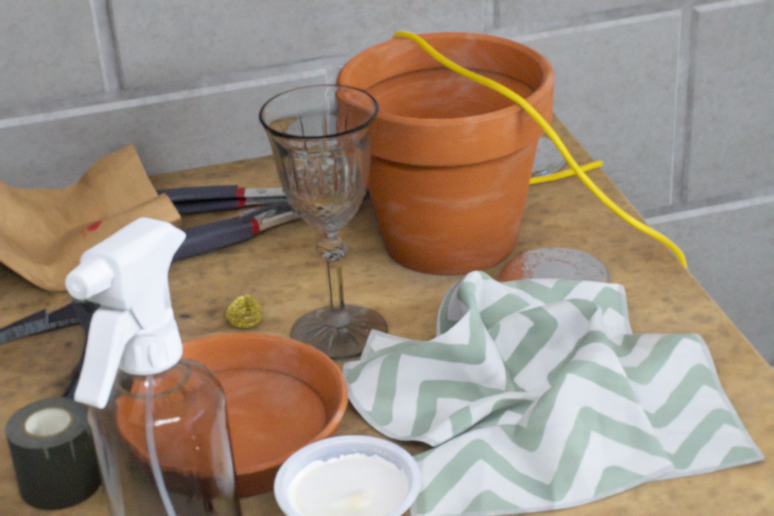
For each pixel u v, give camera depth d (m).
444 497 0.907
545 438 0.923
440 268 1.118
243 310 1.095
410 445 0.958
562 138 1.299
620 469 0.918
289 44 1.265
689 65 1.381
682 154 1.429
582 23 1.331
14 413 0.932
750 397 0.980
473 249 1.108
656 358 0.997
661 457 0.918
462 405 0.984
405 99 1.159
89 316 1.078
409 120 1.031
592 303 0.992
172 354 0.790
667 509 0.894
